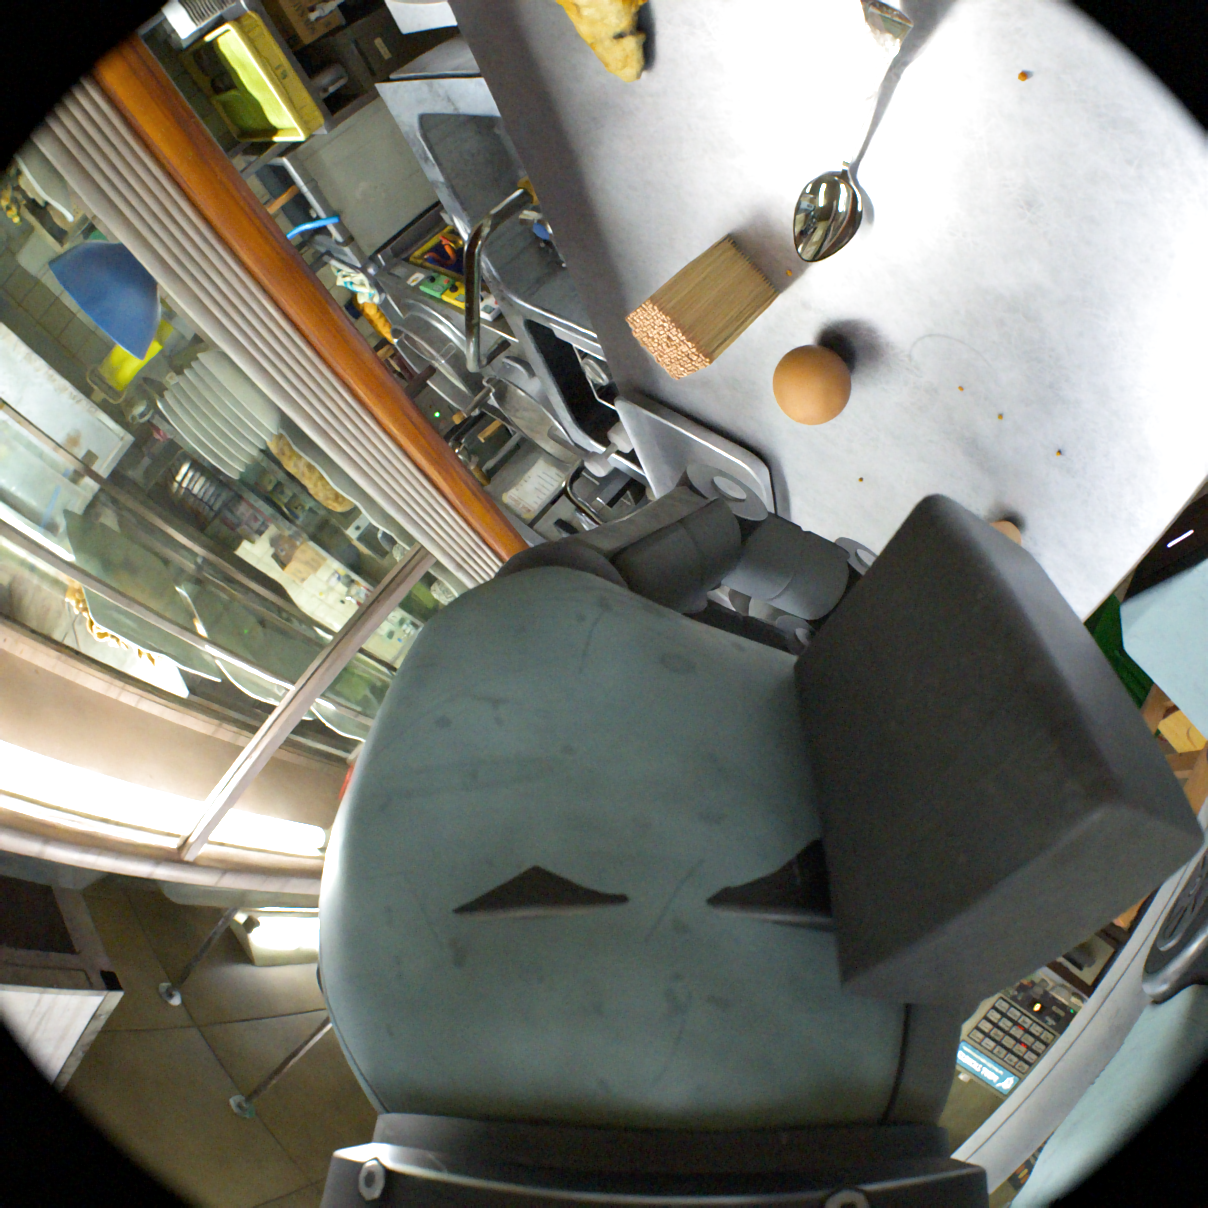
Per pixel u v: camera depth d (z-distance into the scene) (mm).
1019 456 285
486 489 2127
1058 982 1924
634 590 72
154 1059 843
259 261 273
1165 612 334
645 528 83
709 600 114
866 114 180
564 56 253
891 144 193
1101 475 246
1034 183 161
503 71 288
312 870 692
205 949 1077
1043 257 185
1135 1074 145
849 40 160
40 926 528
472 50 282
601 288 452
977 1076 2872
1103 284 172
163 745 661
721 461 562
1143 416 201
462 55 586
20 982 350
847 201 234
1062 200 158
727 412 483
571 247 427
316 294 311
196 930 1348
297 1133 962
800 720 53
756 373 410
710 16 185
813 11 157
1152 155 114
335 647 551
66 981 410
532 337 1088
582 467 991
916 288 251
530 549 69
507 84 298
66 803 412
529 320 1054
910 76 159
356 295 2086
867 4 130
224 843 602
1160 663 371
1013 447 284
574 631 53
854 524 480
